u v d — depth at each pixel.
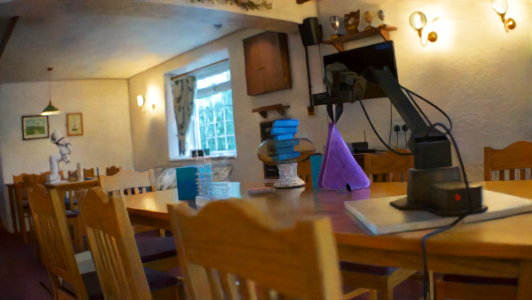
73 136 6.329
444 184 0.890
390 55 3.348
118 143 6.849
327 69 1.455
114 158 6.791
